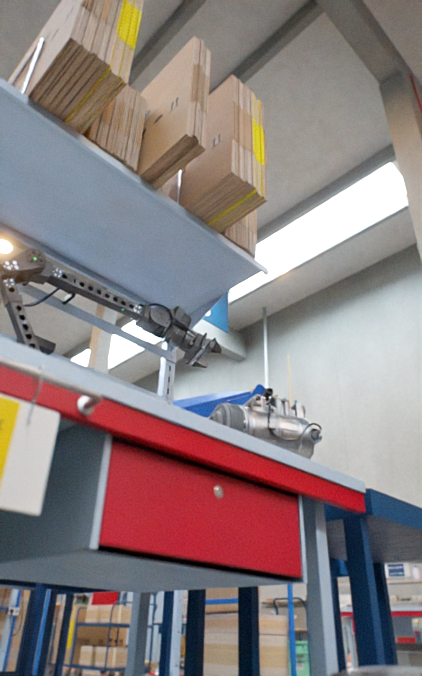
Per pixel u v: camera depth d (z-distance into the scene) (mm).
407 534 1410
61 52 1179
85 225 1667
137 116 1575
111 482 771
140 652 1423
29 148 1411
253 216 1865
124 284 1939
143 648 1434
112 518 750
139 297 2005
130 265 1839
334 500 1127
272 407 1277
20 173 1488
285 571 973
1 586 3420
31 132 1365
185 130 1367
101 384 782
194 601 1510
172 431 859
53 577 1067
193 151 1405
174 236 1699
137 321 1544
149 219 1634
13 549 872
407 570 5364
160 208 1591
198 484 895
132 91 1610
